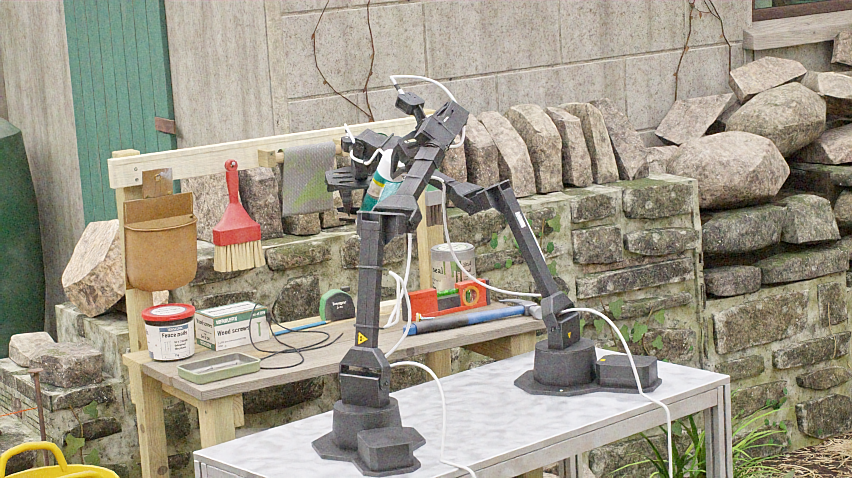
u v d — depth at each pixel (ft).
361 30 16.632
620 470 16.625
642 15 18.197
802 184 18.168
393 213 11.668
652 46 18.311
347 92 16.658
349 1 16.543
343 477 11.240
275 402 14.971
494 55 17.384
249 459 11.693
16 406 14.658
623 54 18.145
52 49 21.184
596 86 18.033
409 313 11.774
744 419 17.241
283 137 13.917
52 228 22.112
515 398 12.652
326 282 15.135
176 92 18.376
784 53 19.185
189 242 13.468
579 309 12.665
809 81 18.233
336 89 16.586
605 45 18.020
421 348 13.343
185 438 14.650
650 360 12.718
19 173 21.367
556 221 16.004
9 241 21.192
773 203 17.582
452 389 12.957
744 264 17.313
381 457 11.207
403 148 12.468
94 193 20.535
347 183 13.517
